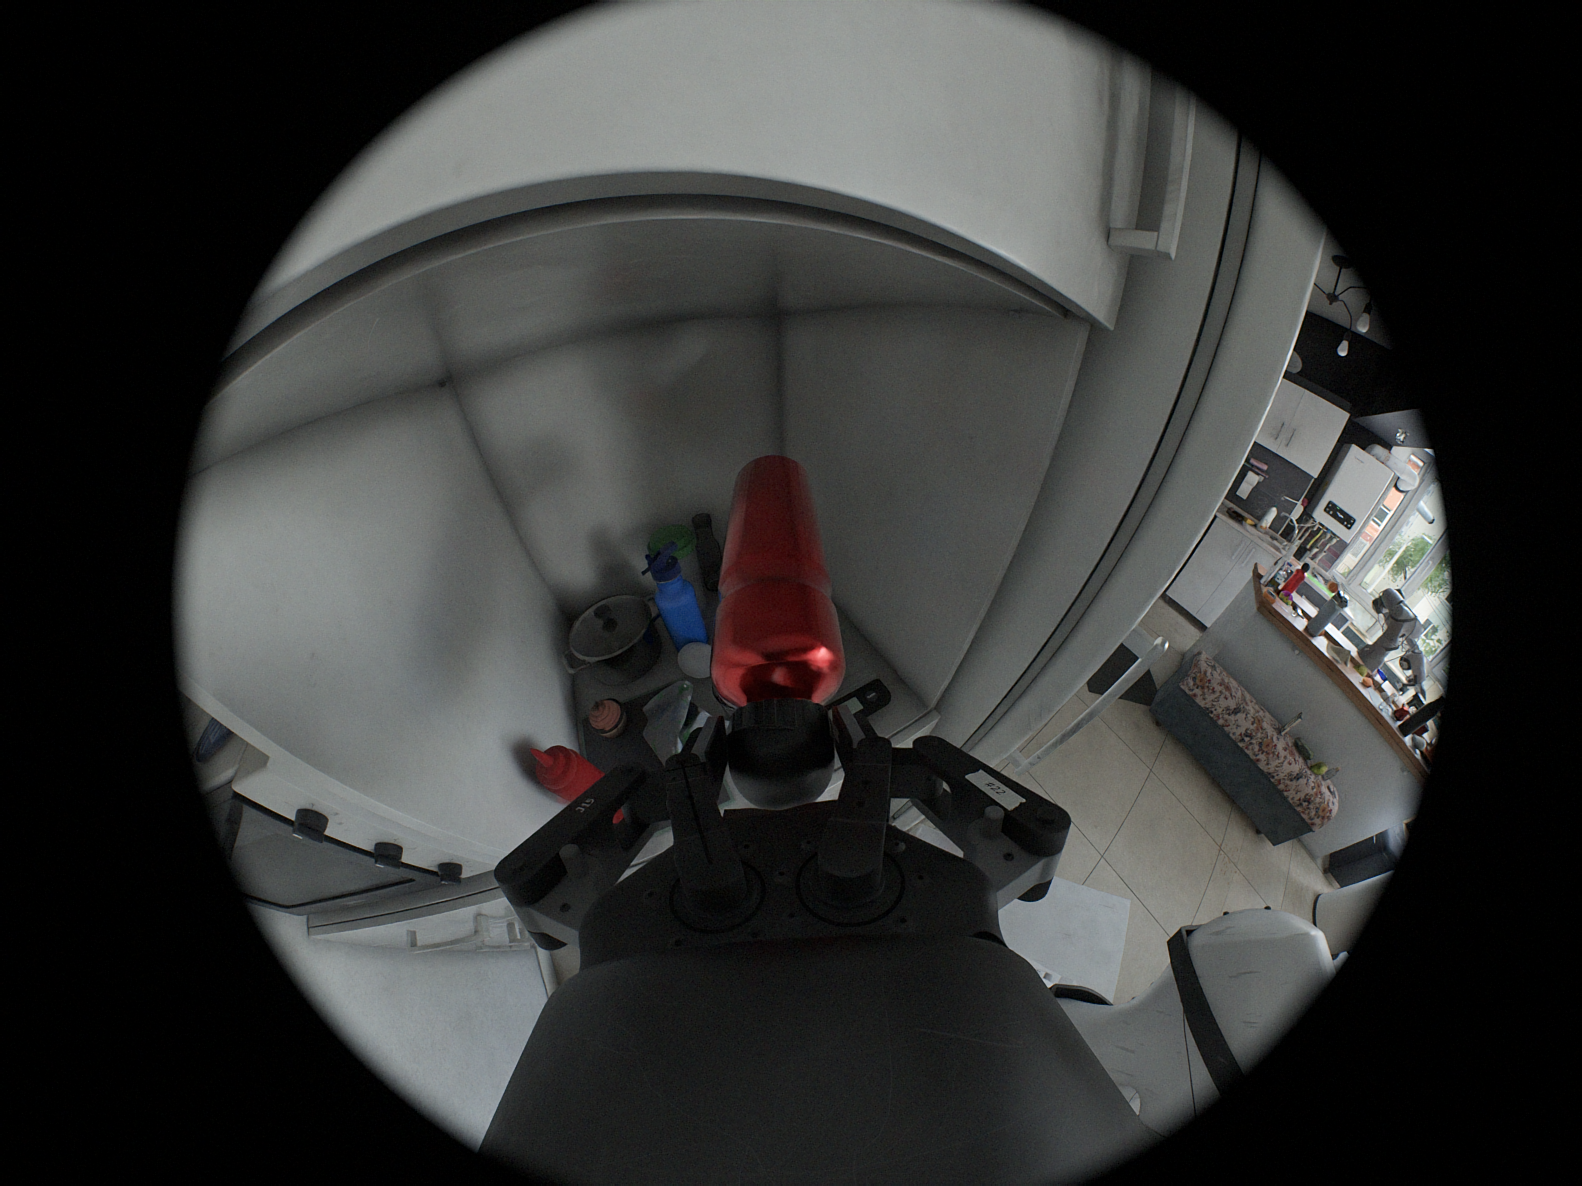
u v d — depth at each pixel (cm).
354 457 12.4
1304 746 55.7
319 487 9.1
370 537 14.5
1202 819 85.2
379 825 14.3
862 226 8.7
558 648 53.4
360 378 7.5
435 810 14.1
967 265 11.3
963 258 11.0
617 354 40.8
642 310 23.9
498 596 36.4
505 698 30.7
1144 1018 6.1
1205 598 164.8
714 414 56.0
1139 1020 6.3
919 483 38.2
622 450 51.3
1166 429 17.5
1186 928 8.4
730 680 15.0
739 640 14.8
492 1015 30.1
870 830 5.8
